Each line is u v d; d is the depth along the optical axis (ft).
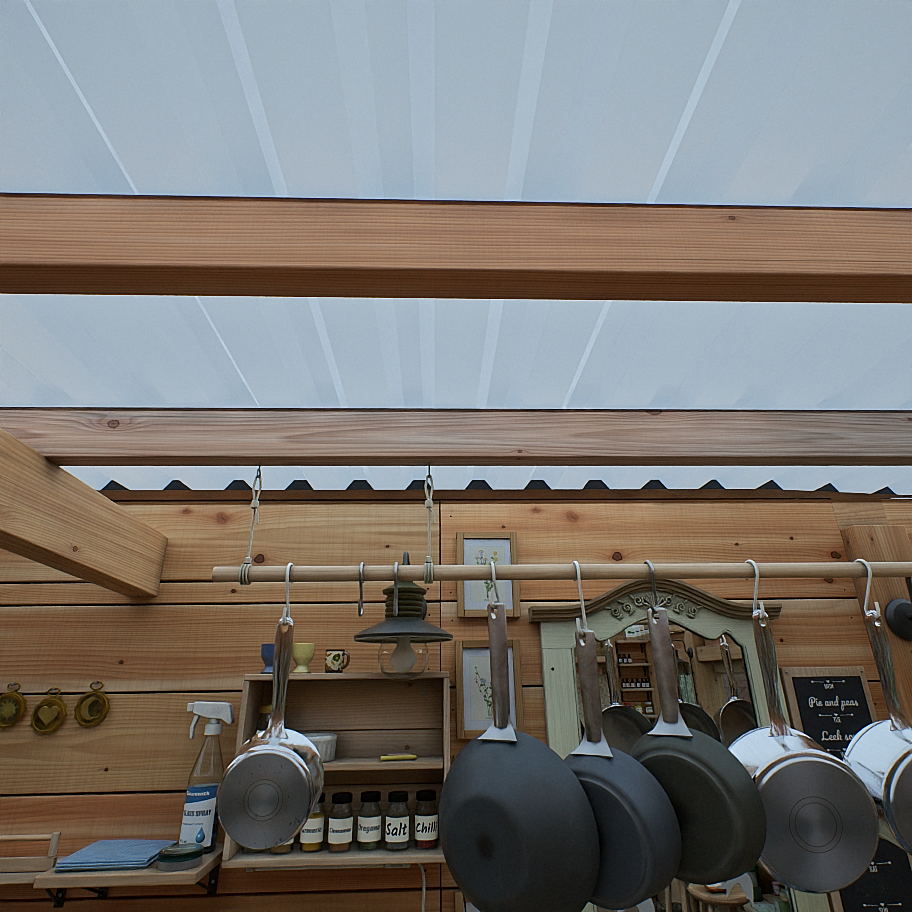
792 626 4.401
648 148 1.784
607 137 1.748
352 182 1.882
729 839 2.414
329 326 2.577
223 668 4.141
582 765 2.599
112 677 4.091
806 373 3.026
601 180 1.889
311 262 1.811
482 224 1.896
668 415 3.289
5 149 1.754
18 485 2.869
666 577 3.003
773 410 3.326
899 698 4.100
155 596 4.317
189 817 3.527
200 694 4.068
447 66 1.549
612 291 1.931
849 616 4.446
